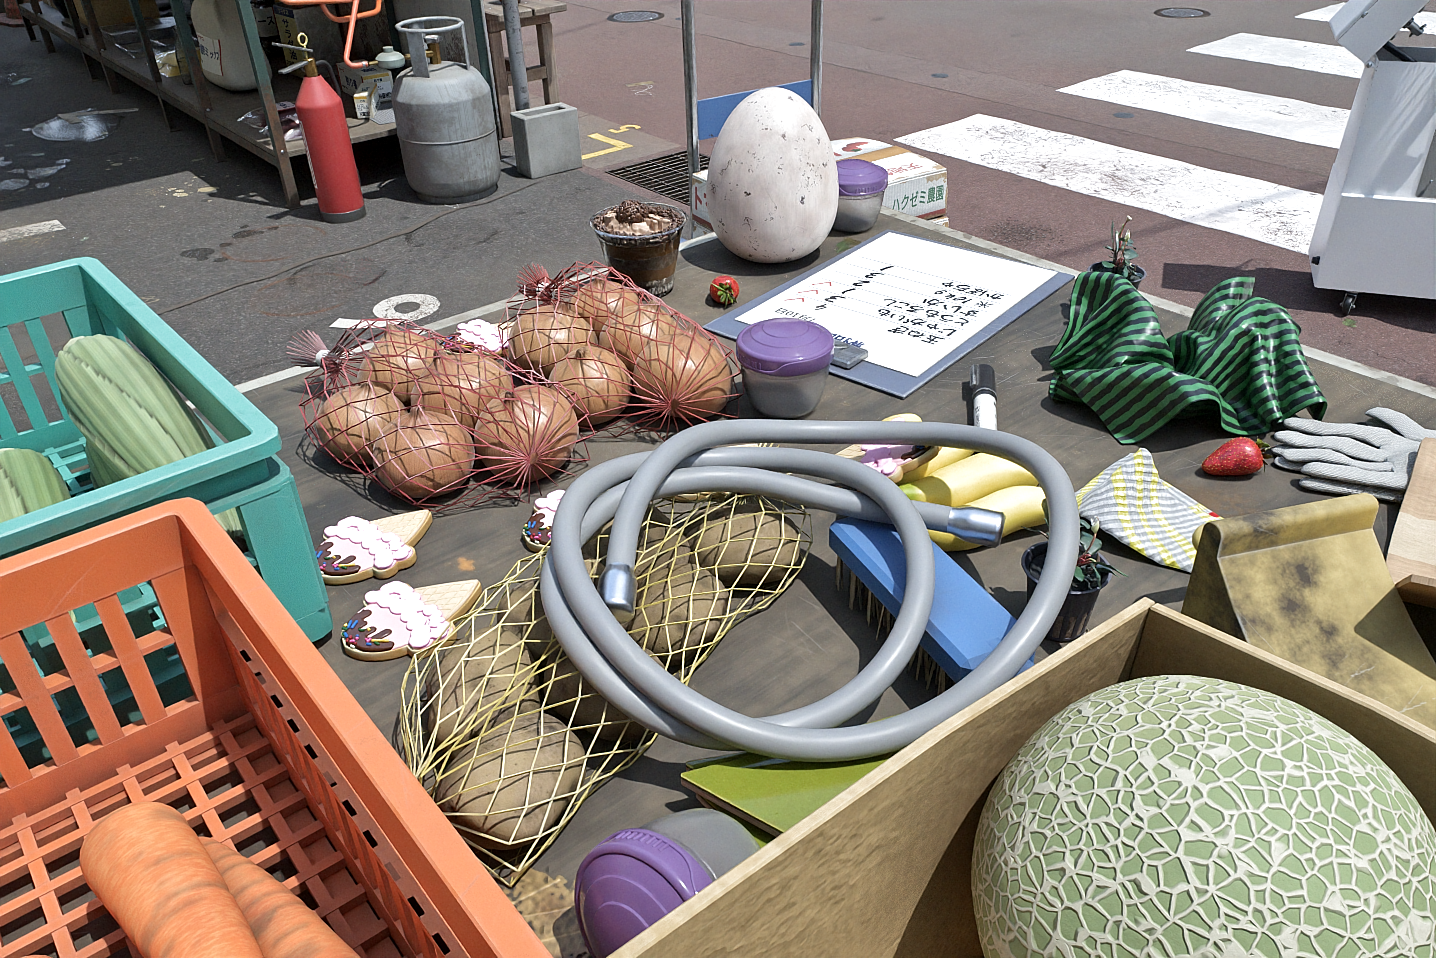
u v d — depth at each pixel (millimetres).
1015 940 340
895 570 652
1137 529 742
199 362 686
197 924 443
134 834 477
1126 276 1003
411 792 395
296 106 3079
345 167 3171
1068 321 1046
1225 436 866
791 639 681
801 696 640
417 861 388
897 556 663
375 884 498
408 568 752
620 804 578
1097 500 750
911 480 774
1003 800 364
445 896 371
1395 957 300
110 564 540
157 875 461
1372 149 2369
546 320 935
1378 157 2372
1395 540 740
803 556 751
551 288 942
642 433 894
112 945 501
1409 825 319
